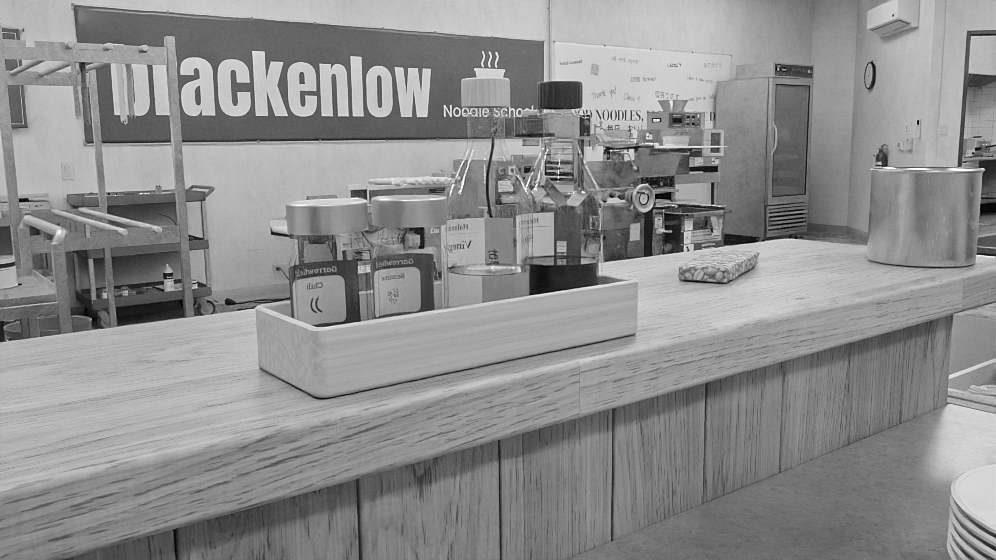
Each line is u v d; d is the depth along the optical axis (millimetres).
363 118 6889
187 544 402
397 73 7029
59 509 319
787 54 10196
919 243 783
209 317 604
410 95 7128
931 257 781
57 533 320
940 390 855
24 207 5045
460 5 7335
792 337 598
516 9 7699
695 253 907
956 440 760
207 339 535
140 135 5875
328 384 404
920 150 8121
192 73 6037
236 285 6428
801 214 9513
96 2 5622
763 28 9864
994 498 525
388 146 7073
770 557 553
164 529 345
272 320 438
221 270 6345
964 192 772
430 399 417
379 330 417
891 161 8874
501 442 514
